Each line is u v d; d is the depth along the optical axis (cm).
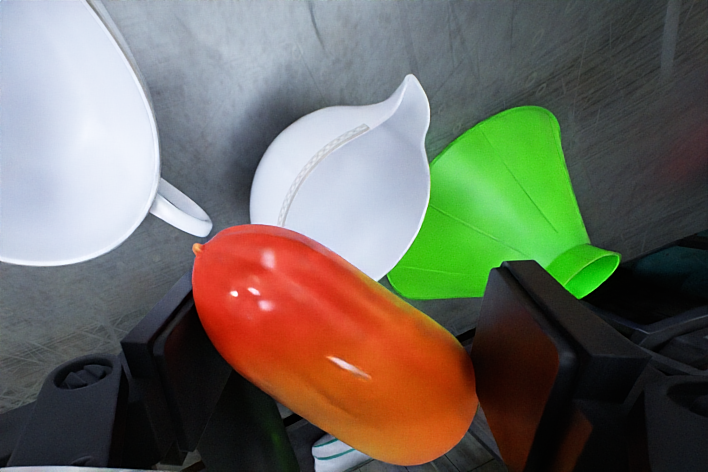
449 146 28.5
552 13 26.5
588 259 25.9
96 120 19.0
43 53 17.7
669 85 33.8
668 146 38.1
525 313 7.3
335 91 23.3
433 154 28.6
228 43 20.0
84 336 26.3
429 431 9.3
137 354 7.3
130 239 23.6
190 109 20.9
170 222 16.9
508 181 27.8
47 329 25.1
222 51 20.1
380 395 8.6
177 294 8.9
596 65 30.0
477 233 28.4
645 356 5.8
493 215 27.8
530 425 7.1
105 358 7.3
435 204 29.1
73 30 16.9
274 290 7.5
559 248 26.9
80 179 19.7
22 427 6.7
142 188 17.9
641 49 30.9
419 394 8.9
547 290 7.6
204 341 9.4
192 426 8.8
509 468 7.9
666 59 32.3
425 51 24.2
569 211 27.6
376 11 22.0
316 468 179.6
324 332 7.8
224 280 7.6
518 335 7.6
